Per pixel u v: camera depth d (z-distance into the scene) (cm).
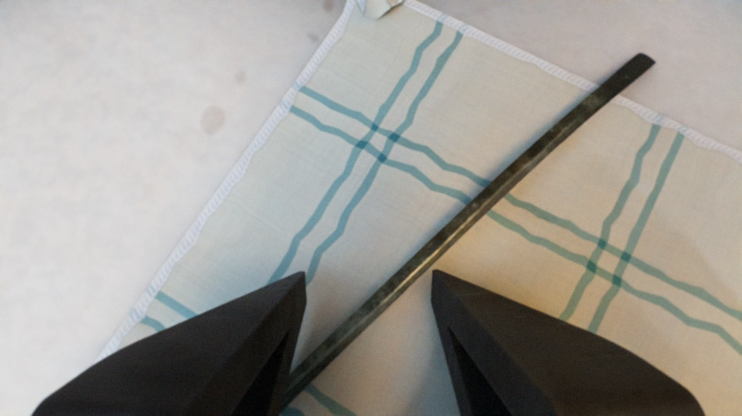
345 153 16.8
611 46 17.9
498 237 15.9
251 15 18.7
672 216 15.9
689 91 17.3
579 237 15.8
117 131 17.4
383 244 15.9
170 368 8.2
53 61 18.3
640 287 15.3
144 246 16.2
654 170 16.4
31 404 14.9
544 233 15.9
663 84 17.4
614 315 15.1
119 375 7.9
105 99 17.8
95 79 18.0
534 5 18.5
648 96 17.3
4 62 18.4
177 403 7.1
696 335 14.8
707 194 16.1
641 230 15.8
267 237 16.1
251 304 11.3
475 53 17.8
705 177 16.3
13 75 18.2
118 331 15.3
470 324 10.9
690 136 16.7
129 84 17.9
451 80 17.5
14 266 16.1
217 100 17.7
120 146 17.3
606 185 16.3
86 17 18.8
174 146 17.2
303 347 15.1
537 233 15.9
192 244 16.1
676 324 14.9
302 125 17.2
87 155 17.2
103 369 8.0
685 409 7.0
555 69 17.5
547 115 17.0
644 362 8.2
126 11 18.9
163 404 7.1
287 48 18.2
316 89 17.5
